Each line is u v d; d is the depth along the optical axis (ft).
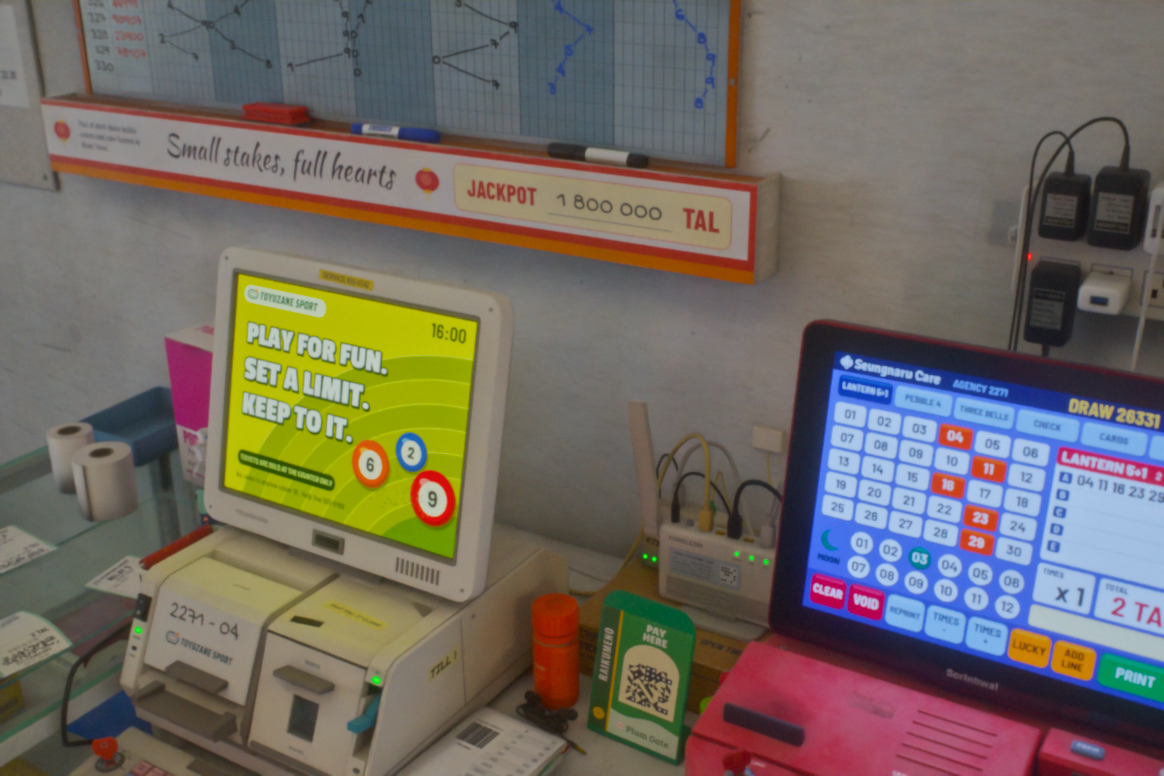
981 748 3.271
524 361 5.248
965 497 3.380
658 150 4.572
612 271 4.877
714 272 4.416
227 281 4.387
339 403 4.192
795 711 3.450
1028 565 3.321
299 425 4.292
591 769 4.030
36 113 6.353
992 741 3.286
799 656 3.626
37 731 4.114
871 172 4.210
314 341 4.222
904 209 4.191
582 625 4.428
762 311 4.592
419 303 3.971
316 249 5.669
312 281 4.188
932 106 4.034
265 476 4.396
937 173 4.095
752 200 4.252
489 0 4.741
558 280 5.025
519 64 4.762
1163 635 3.173
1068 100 3.814
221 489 4.495
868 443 3.497
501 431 3.934
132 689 4.268
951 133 4.030
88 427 5.583
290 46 5.329
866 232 4.287
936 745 3.296
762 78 4.304
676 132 4.510
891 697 3.454
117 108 5.768
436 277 5.352
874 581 3.551
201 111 5.764
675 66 4.430
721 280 4.639
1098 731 3.296
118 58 5.911
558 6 4.596
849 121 4.193
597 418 5.144
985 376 3.304
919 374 3.393
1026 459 3.281
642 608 4.045
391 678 3.778
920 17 3.964
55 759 5.268
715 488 4.406
